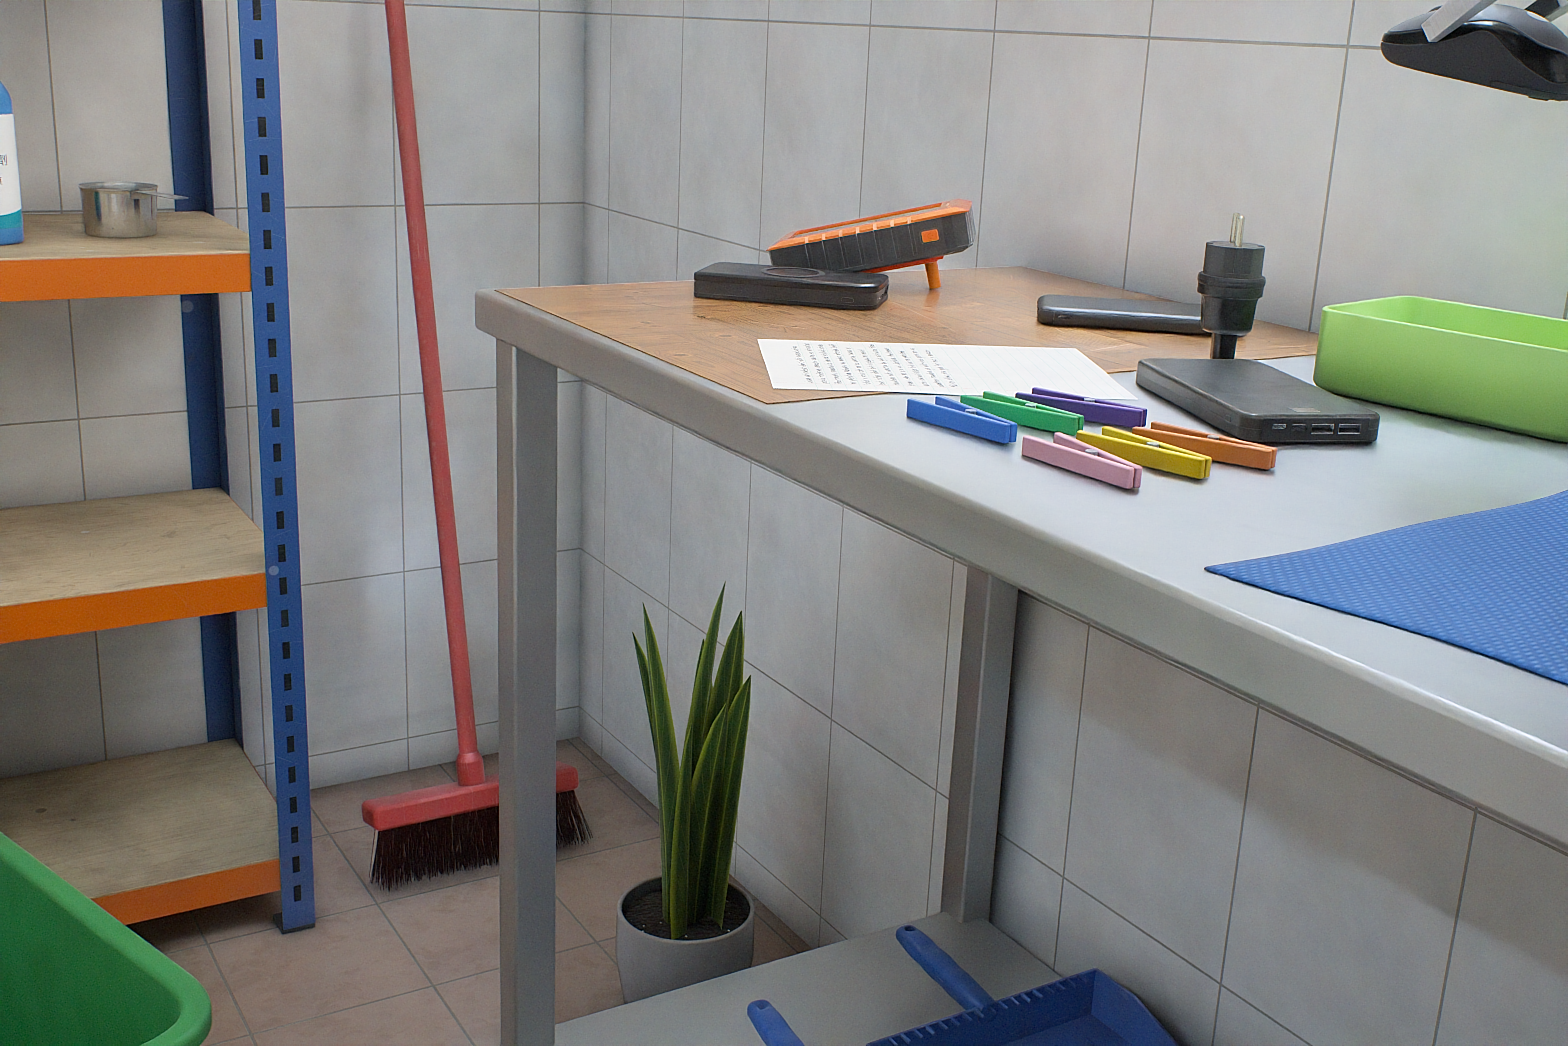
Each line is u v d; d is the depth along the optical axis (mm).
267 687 2214
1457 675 547
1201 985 1386
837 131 1711
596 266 2251
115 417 2019
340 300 2125
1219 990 1368
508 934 1342
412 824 2027
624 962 1739
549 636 1271
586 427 2340
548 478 1235
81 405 1994
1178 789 1383
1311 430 852
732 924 1763
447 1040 1744
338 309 2127
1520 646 573
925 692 1688
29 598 1687
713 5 1900
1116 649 1430
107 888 1817
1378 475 800
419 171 2014
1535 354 884
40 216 1888
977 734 1540
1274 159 1220
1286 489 767
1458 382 919
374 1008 1793
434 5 2087
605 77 2162
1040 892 1561
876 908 1816
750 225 1884
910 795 1733
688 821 1695
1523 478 808
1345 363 969
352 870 2077
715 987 1471
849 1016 1437
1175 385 925
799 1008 1445
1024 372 998
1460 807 1143
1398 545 684
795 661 1908
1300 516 724
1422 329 930
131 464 2044
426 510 2265
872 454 795
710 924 1757
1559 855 1081
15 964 1094
